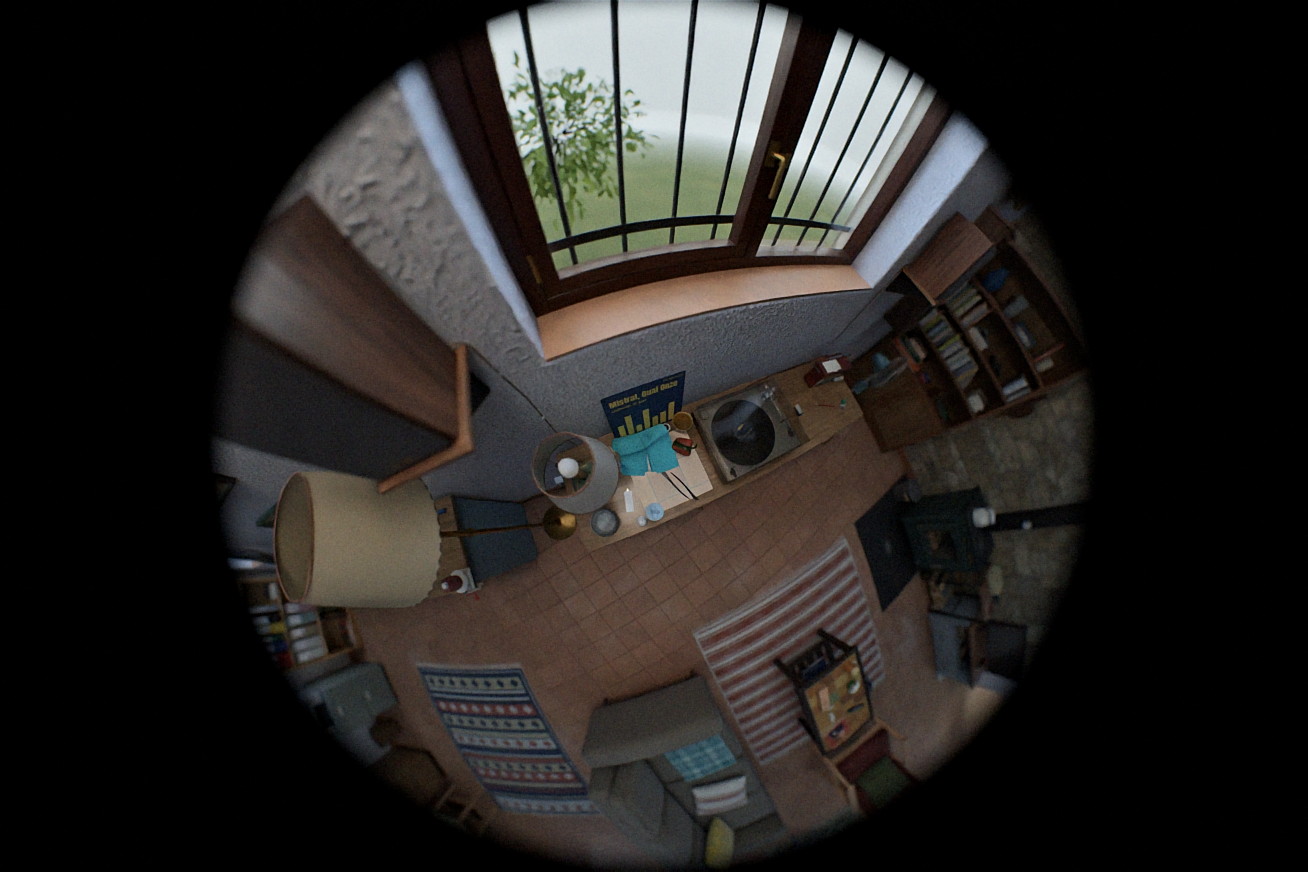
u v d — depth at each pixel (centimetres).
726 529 165.7
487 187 22.3
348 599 18.1
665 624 142.0
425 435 22.7
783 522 167.6
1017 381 55.3
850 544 160.6
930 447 150.1
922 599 136.4
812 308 70.4
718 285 58.9
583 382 63.5
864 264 66.2
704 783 62.9
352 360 12.2
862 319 96.1
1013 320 52.0
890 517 166.8
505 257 35.2
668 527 165.4
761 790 57.3
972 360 85.5
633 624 141.4
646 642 136.9
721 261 57.5
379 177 7.9
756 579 153.4
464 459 70.8
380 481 25.6
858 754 59.5
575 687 120.5
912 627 127.1
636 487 97.8
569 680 122.6
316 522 15.7
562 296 50.7
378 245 13.5
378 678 81.9
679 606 146.8
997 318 62.9
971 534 84.0
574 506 60.8
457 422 29.1
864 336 126.2
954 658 82.6
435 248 18.6
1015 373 60.8
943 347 102.8
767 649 133.7
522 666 122.9
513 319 35.7
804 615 142.0
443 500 87.3
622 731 79.6
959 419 109.7
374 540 24.8
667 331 57.4
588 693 119.4
